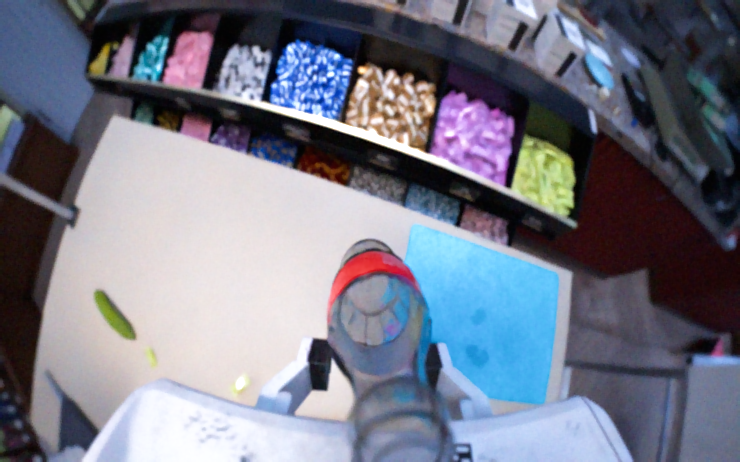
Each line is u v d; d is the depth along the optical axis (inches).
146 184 20.32
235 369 16.69
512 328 18.21
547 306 18.74
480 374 17.22
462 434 2.68
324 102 21.28
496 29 18.38
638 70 22.96
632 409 41.77
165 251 18.71
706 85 11.72
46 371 13.09
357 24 19.48
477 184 20.75
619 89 20.44
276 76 22.81
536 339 17.97
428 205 33.27
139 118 36.54
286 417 2.87
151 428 2.17
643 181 22.49
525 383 16.98
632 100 19.25
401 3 20.02
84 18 45.75
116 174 20.50
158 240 18.93
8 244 30.85
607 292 51.25
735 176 12.49
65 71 47.52
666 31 30.22
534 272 19.52
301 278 18.85
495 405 16.66
